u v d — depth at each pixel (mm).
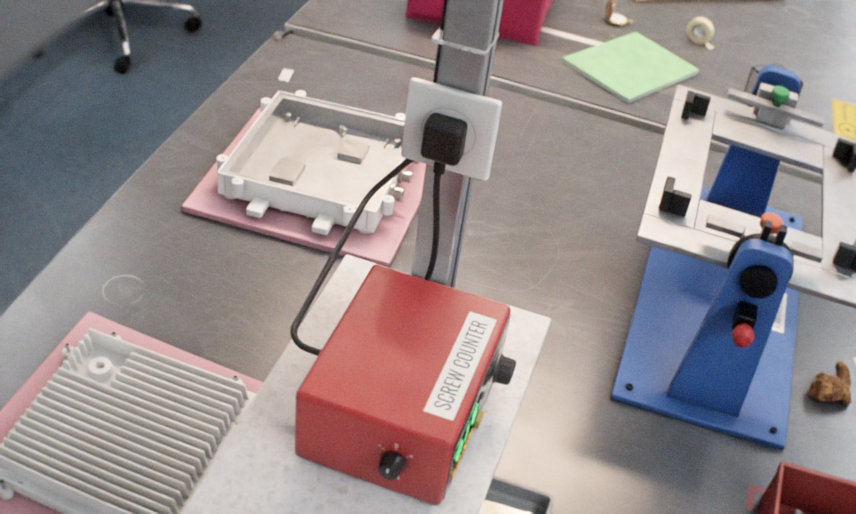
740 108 1426
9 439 1041
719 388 1216
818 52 2093
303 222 1442
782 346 1344
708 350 1186
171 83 3270
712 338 1173
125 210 1442
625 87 1837
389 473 764
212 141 1593
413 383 789
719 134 1363
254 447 832
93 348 1187
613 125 1749
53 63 3312
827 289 1128
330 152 1555
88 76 3264
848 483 1080
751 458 1197
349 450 790
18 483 1026
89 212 2729
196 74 3326
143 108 3143
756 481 1169
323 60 1817
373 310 846
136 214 1437
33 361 1201
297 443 810
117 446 1055
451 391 786
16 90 3166
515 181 1590
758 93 1399
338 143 1576
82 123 3052
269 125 1576
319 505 794
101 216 1426
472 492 819
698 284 1428
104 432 1067
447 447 747
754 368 1177
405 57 1872
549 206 1549
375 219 1411
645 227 1182
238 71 1762
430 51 1881
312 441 800
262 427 849
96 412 1091
